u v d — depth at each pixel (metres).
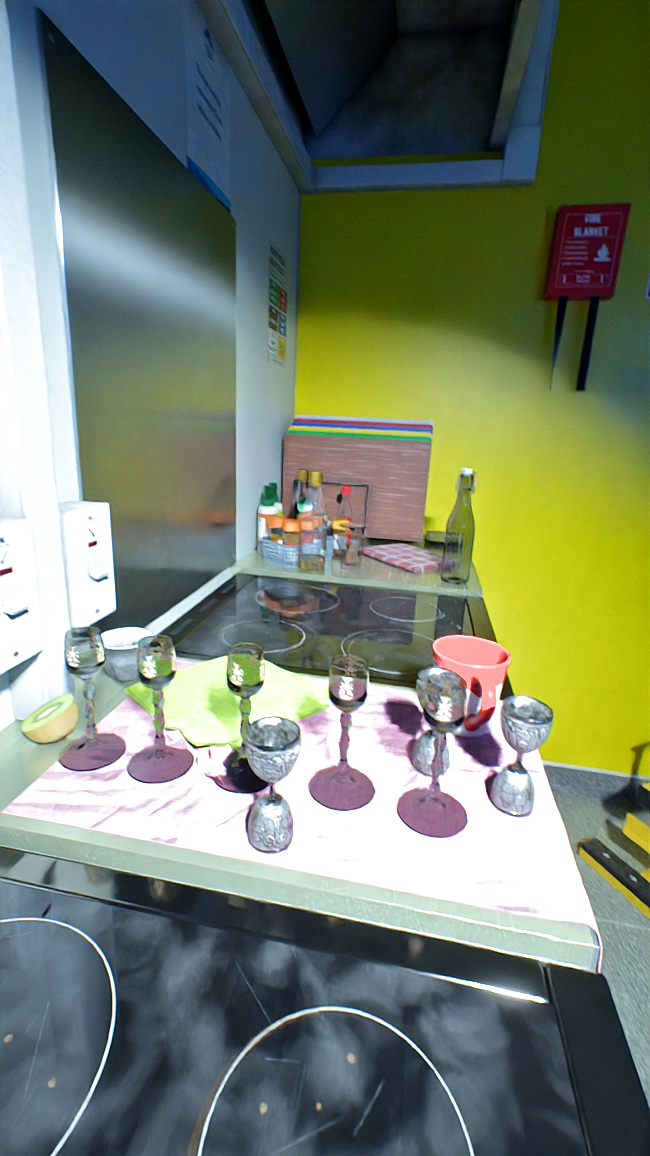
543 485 1.704
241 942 0.390
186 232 0.923
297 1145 0.284
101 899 0.419
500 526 1.763
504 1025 0.345
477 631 1.002
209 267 1.027
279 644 0.904
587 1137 0.294
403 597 1.179
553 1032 0.342
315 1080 0.312
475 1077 0.317
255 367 1.365
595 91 1.425
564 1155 0.287
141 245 0.791
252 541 1.480
